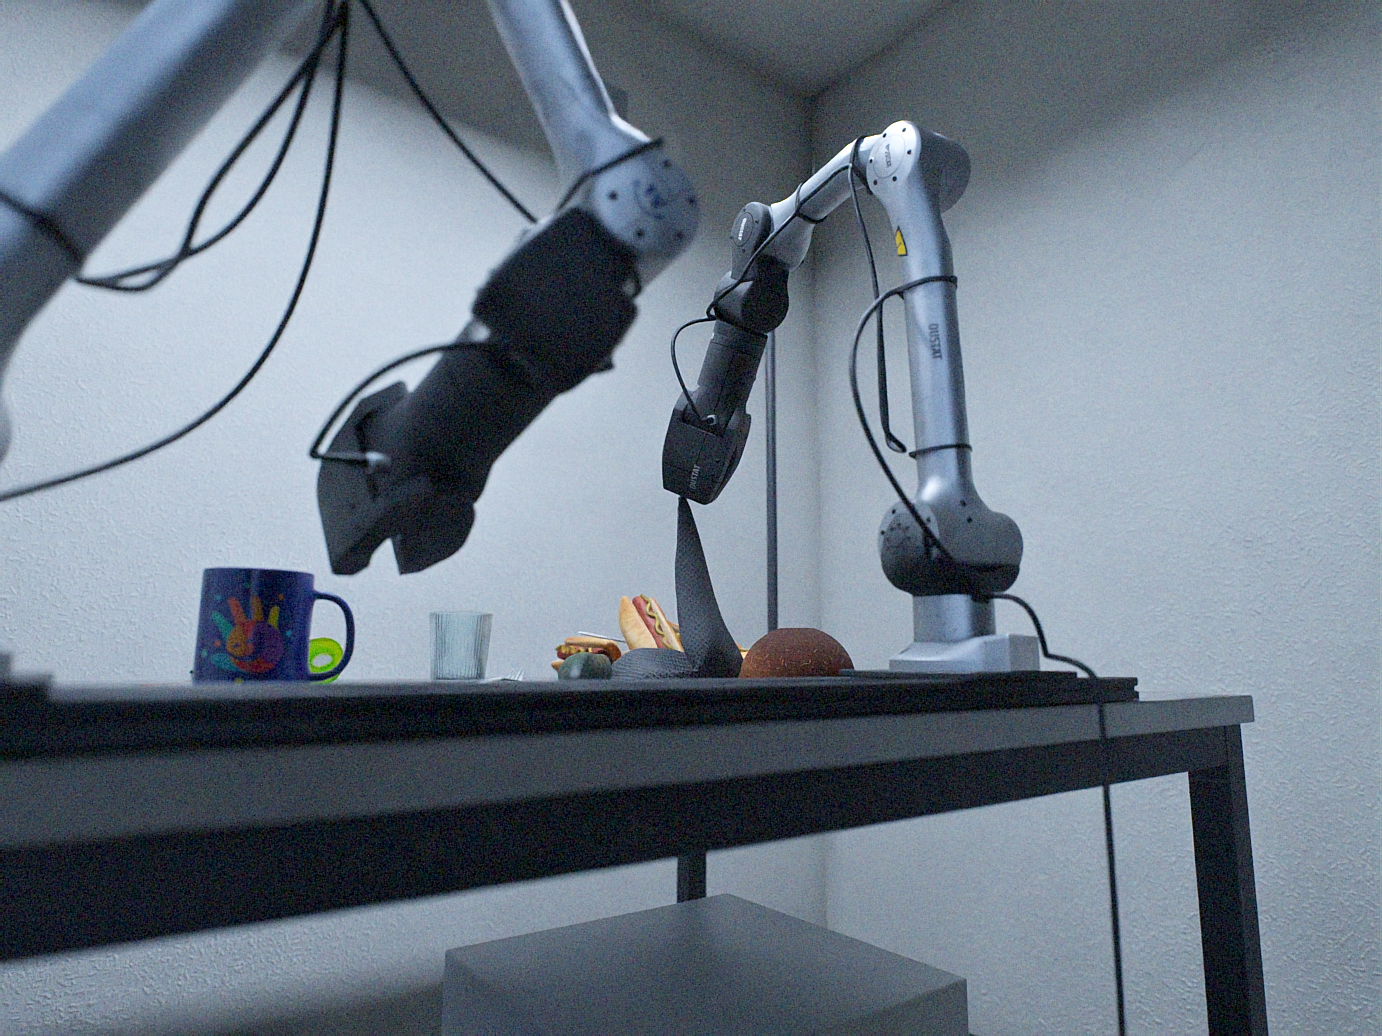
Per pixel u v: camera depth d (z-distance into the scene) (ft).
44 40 4.299
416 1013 4.800
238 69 1.259
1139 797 5.002
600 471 6.052
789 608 7.019
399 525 1.671
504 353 1.500
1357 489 4.309
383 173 5.339
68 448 4.146
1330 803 4.255
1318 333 4.522
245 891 1.029
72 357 4.204
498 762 1.211
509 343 1.394
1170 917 4.792
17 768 0.890
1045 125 6.004
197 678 2.054
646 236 1.461
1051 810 5.427
